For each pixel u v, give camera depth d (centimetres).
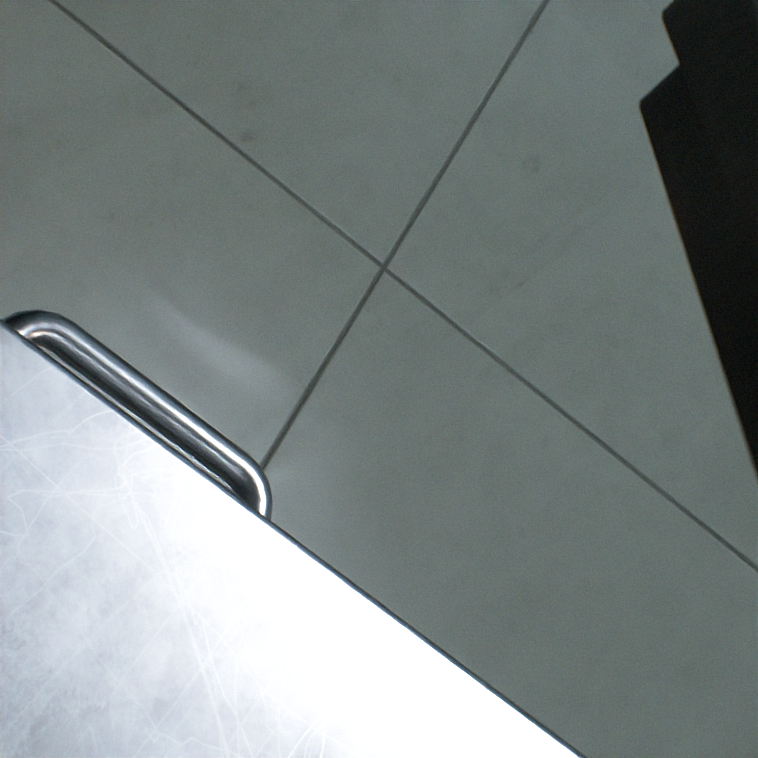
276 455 147.3
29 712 46.5
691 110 5.5
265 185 150.6
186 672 48.3
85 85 145.5
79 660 47.2
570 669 155.3
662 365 163.8
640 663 158.1
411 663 51.0
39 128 143.4
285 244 150.5
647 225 165.5
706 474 164.0
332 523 148.4
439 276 155.9
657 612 159.6
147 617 48.1
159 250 145.9
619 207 164.5
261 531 49.8
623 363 162.2
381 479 150.8
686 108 5.6
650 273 164.8
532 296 159.4
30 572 47.0
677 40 5.6
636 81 167.4
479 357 156.3
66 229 143.0
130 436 48.7
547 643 154.7
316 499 148.1
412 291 154.8
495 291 158.0
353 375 151.2
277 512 146.6
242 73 151.3
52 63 144.6
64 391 48.1
